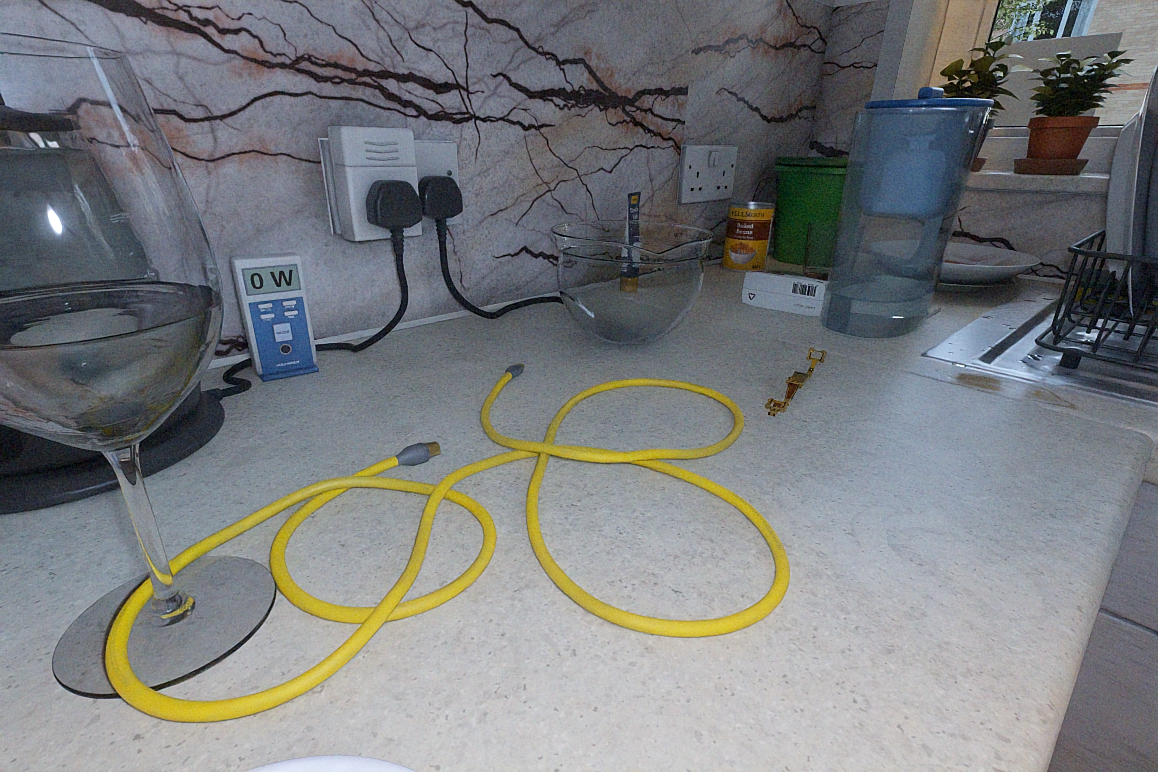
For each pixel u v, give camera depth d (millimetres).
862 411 489
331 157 549
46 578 291
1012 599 290
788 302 767
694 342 649
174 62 471
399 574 296
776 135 1095
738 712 229
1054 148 930
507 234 740
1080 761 587
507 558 309
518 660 249
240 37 495
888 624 272
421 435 434
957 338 670
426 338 644
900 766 211
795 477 390
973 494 376
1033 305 815
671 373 561
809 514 351
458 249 697
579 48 733
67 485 342
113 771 205
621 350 620
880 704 234
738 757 212
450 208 636
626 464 401
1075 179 909
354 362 572
